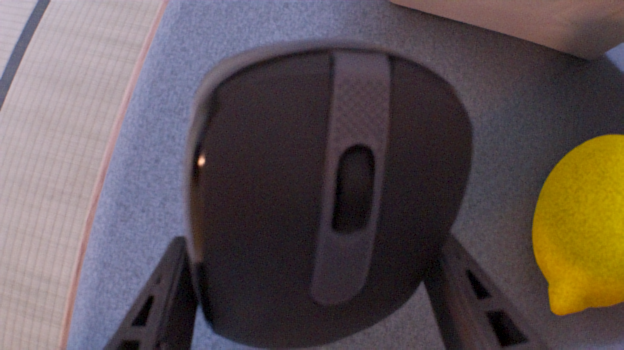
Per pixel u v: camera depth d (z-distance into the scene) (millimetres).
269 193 69
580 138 224
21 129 549
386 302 92
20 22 584
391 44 207
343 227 75
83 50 599
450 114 76
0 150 534
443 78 78
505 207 200
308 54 68
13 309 487
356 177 71
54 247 524
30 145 547
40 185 538
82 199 549
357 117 70
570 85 232
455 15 212
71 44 597
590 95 235
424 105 74
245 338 92
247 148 66
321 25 201
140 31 627
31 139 550
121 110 209
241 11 194
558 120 222
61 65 585
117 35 617
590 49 224
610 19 190
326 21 202
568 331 192
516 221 199
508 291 189
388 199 77
